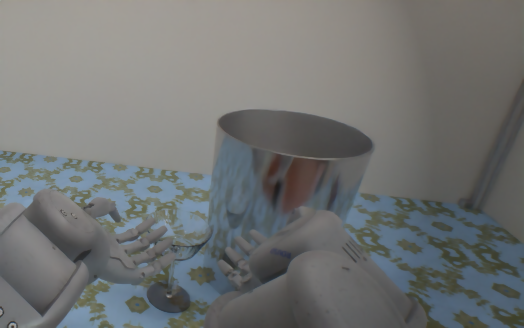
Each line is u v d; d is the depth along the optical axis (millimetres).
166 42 1089
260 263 314
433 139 1010
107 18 1106
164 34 1083
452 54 936
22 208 363
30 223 366
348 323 225
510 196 943
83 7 1111
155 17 1073
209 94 1110
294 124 776
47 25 1155
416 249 877
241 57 1055
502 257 854
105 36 1125
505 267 825
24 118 1283
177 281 784
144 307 723
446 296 751
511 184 944
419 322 274
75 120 1240
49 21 1150
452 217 992
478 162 1003
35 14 1153
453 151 1008
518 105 924
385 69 982
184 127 1161
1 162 1264
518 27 888
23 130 1300
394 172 1061
